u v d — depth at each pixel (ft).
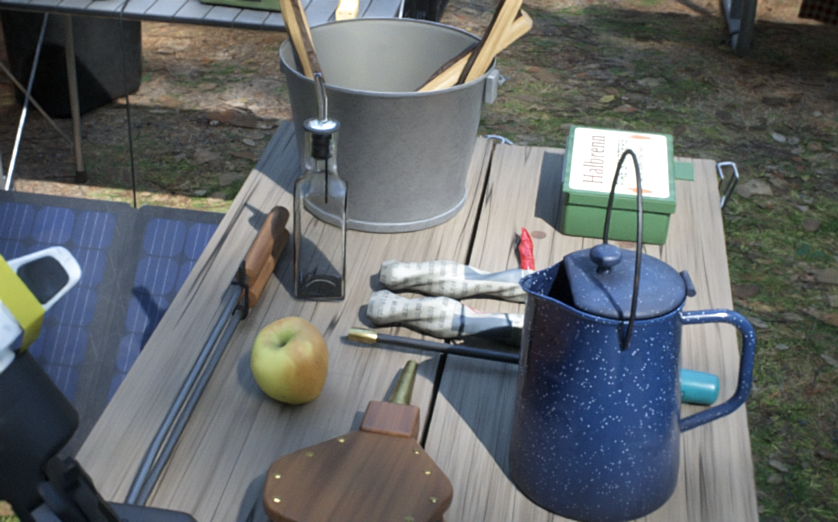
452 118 4.396
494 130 11.825
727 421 3.662
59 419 2.072
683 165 4.758
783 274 9.647
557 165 5.131
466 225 4.654
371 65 4.944
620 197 4.495
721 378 3.852
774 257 9.887
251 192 4.823
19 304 2.076
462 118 4.437
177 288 7.697
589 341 3.067
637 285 2.935
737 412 3.702
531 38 14.044
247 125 11.698
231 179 10.715
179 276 7.724
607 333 3.044
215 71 12.860
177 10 8.238
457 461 3.459
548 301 3.107
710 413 3.346
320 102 3.890
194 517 3.223
